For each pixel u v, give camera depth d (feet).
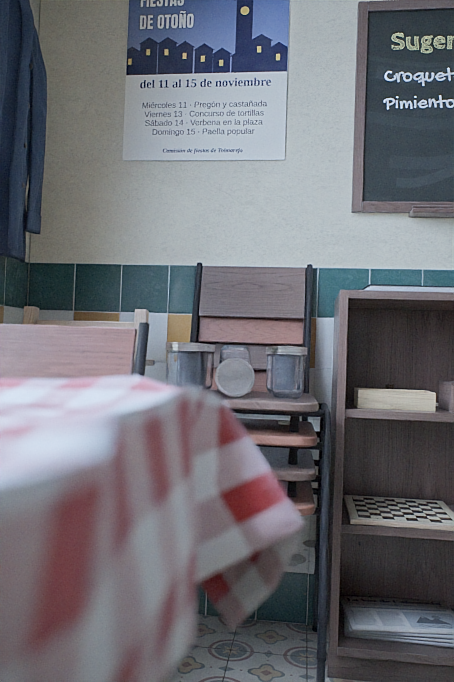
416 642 5.043
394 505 5.546
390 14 6.022
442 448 5.840
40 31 6.546
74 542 0.550
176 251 6.298
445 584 5.805
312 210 6.133
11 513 0.443
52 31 6.529
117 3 6.445
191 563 1.085
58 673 0.548
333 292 6.078
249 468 1.439
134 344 3.312
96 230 6.412
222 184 6.255
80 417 0.802
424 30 5.977
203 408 1.416
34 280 6.474
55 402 1.459
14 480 0.437
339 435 4.992
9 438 0.725
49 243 6.473
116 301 6.356
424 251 5.986
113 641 0.673
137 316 5.819
